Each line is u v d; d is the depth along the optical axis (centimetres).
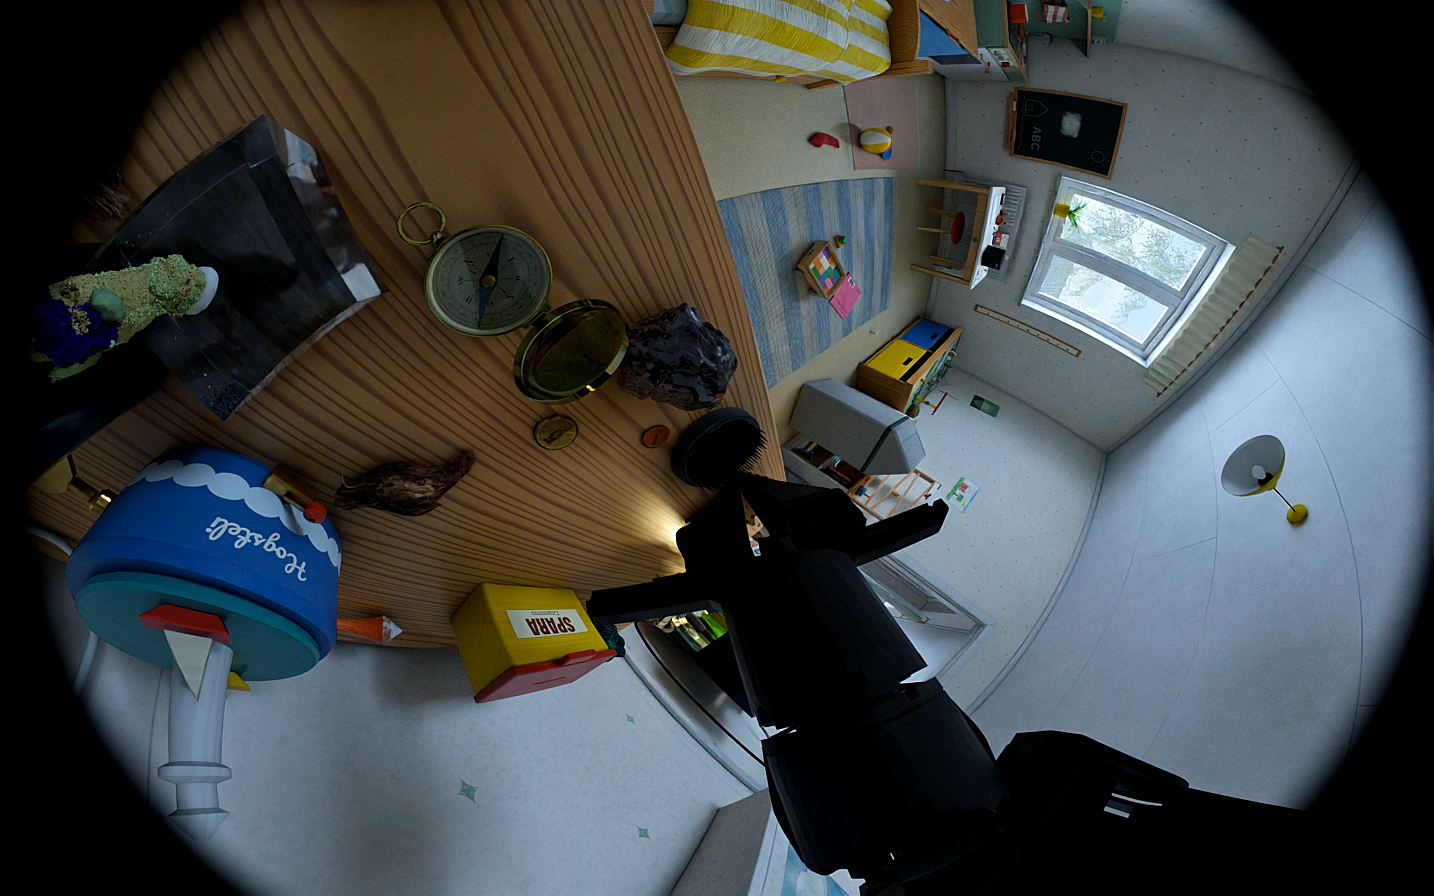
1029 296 153.6
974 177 104.4
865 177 91.2
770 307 118.3
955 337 202.4
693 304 14.0
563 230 7.9
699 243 11.6
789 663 6.1
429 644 14.0
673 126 6.5
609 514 20.4
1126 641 42.7
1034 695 67.0
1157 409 93.2
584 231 8.4
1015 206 98.0
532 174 5.6
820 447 241.7
